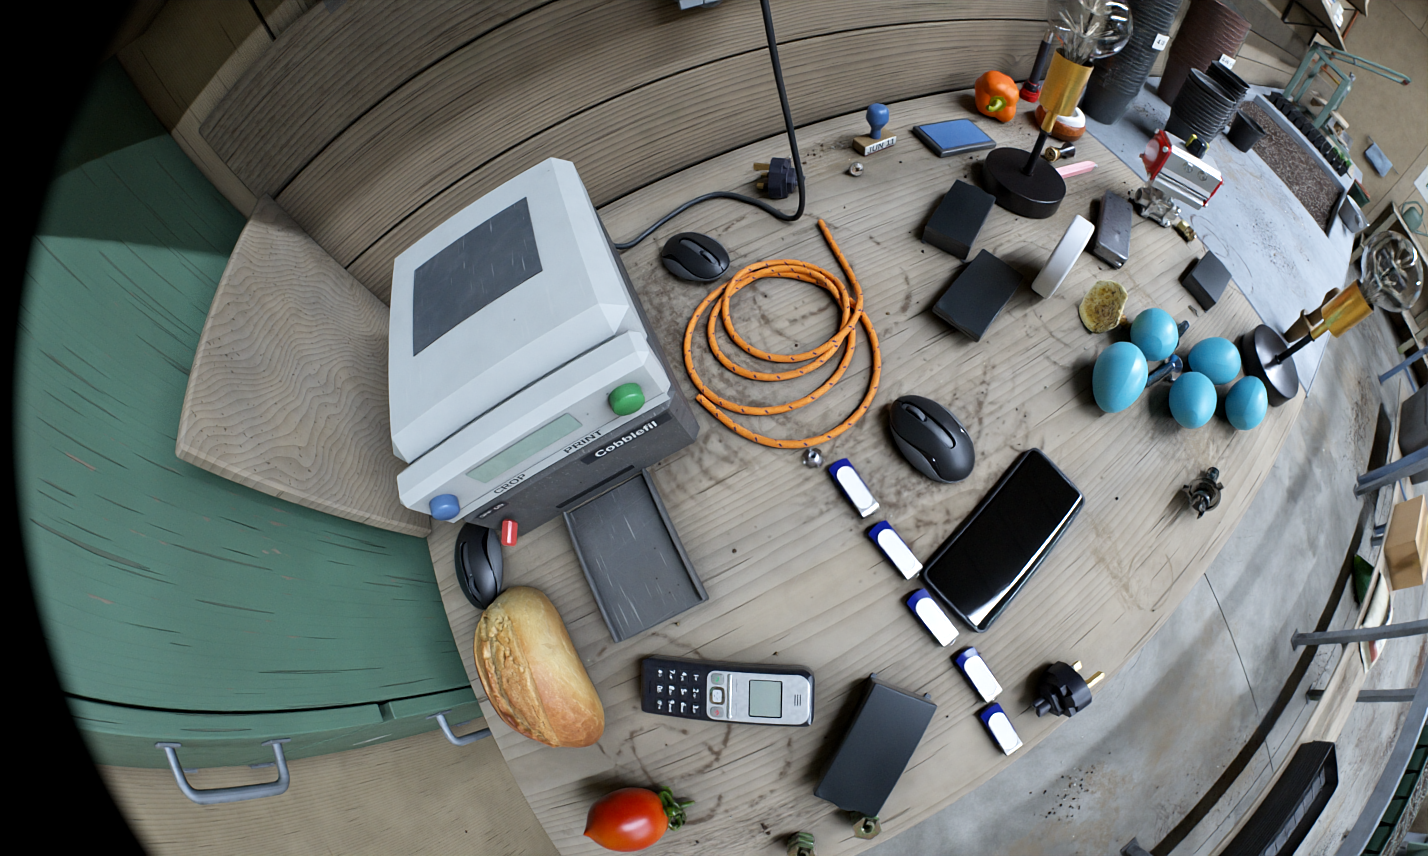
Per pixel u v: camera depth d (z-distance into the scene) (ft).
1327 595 3.015
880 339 1.420
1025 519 1.156
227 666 0.296
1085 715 3.116
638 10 1.053
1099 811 2.652
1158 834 2.348
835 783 0.878
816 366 1.367
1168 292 1.491
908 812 0.892
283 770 0.321
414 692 0.882
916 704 0.950
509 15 0.830
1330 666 2.569
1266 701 2.704
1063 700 0.892
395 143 0.926
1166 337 1.196
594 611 1.131
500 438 0.765
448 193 1.224
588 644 1.095
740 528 1.215
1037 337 1.411
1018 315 1.445
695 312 1.450
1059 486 1.185
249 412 0.547
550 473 0.964
